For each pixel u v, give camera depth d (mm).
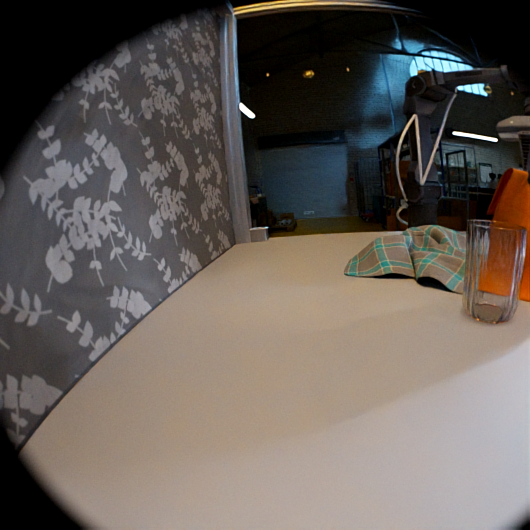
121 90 234
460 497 98
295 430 163
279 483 126
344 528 96
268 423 171
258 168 8302
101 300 261
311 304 343
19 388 134
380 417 166
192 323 319
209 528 96
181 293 422
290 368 227
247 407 186
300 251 608
